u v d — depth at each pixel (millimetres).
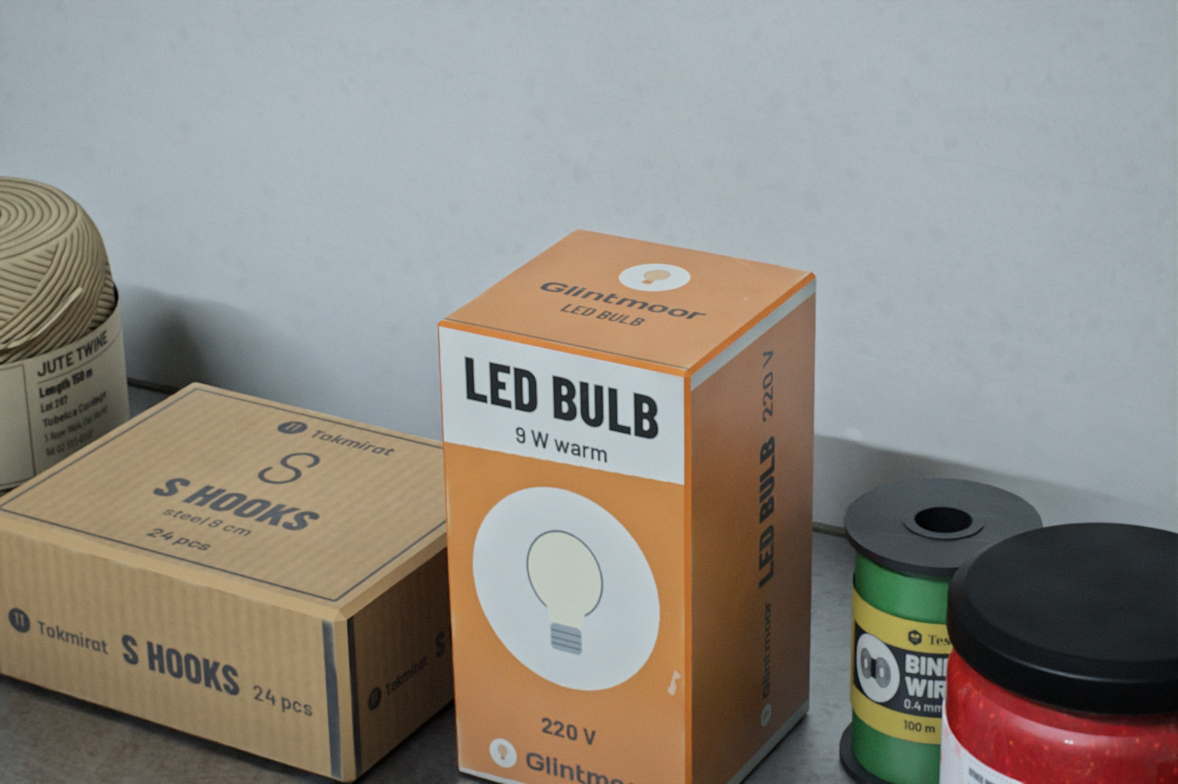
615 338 597
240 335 834
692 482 592
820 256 735
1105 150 688
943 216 714
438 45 765
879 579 624
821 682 687
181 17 801
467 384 609
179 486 689
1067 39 682
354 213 798
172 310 842
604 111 748
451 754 660
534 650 627
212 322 837
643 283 624
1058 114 690
